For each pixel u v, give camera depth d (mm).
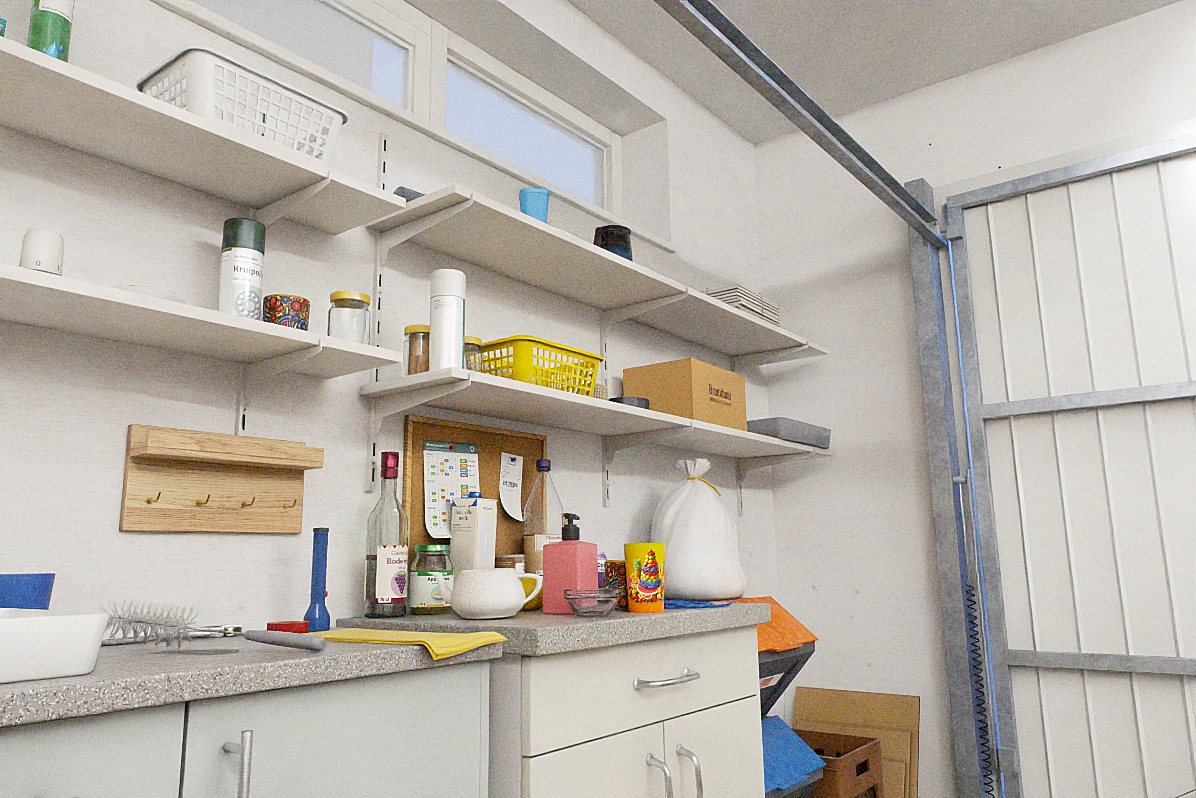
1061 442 2444
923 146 2835
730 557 2169
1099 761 2280
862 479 2799
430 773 1145
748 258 3076
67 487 1235
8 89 1127
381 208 1524
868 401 2825
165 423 1358
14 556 1173
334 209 1525
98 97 1150
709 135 2961
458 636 1181
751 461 2775
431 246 1821
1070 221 2513
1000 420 2552
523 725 1270
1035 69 2652
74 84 1118
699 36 1603
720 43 1626
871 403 2817
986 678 2405
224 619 1392
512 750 1274
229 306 1358
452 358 1558
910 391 2745
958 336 2675
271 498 1469
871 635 2709
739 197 3083
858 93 2894
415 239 1781
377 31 2069
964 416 2621
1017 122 2662
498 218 1679
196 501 1366
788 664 2118
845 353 2897
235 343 1327
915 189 2717
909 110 2883
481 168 2020
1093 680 2314
